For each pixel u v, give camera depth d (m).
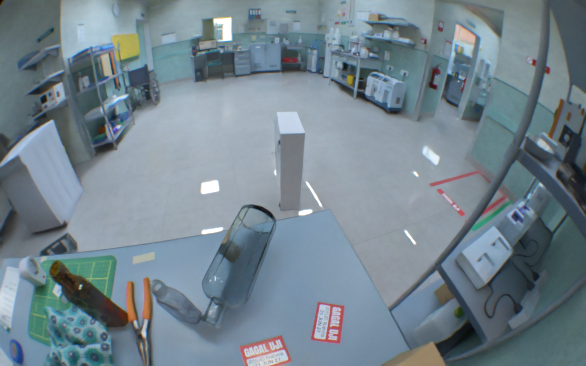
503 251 0.558
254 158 2.066
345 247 0.381
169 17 3.931
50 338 0.130
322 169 1.967
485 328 0.382
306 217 0.435
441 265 0.583
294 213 1.536
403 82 3.174
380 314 0.281
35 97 1.093
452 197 1.739
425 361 0.155
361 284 0.323
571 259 0.241
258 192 1.692
